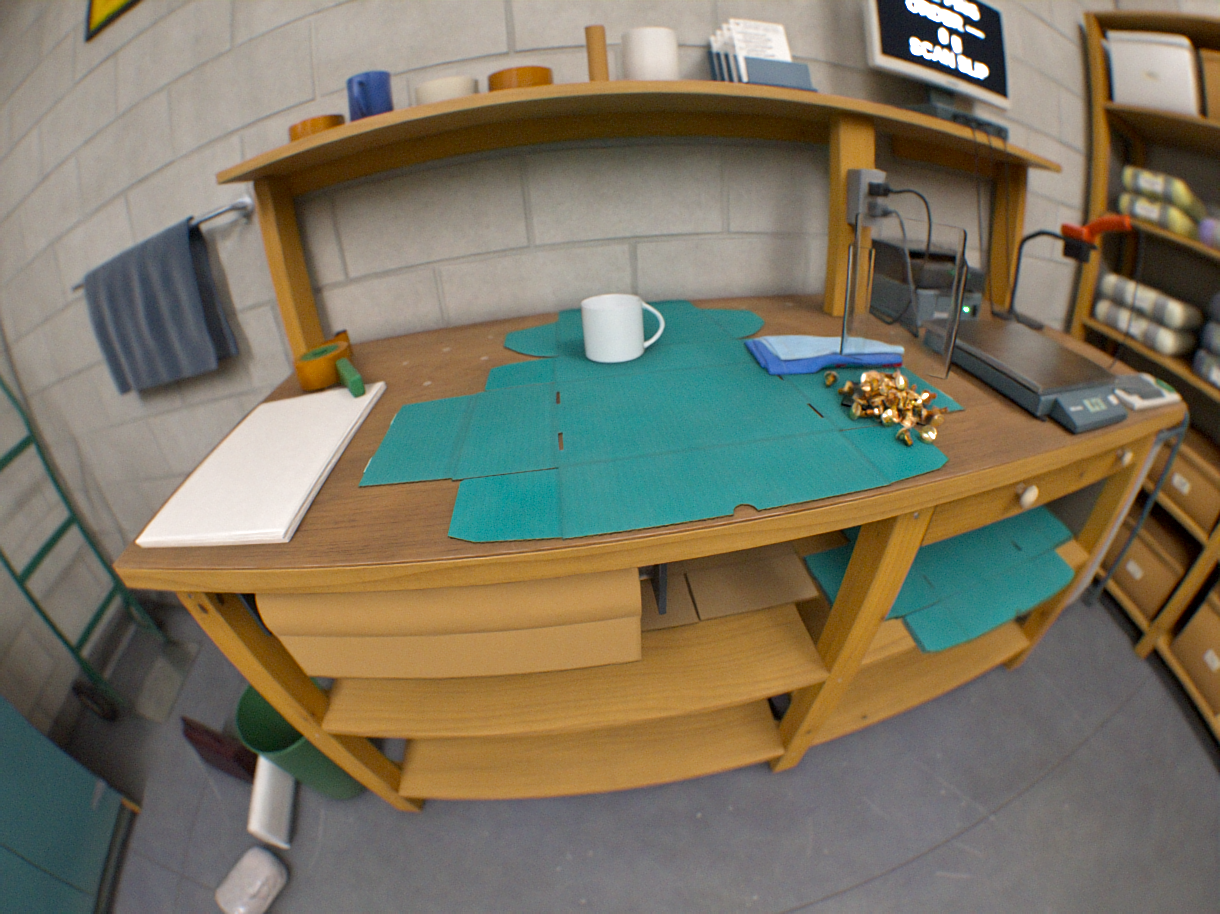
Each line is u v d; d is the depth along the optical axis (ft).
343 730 1.896
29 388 2.537
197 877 1.632
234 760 2.376
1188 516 2.008
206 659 3.692
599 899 2.109
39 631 2.298
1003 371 1.617
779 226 2.992
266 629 1.510
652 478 1.385
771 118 2.524
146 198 2.164
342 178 2.428
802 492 1.261
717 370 2.046
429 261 2.876
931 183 2.846
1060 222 3.001
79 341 2.523
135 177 2.046
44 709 1.960
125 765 2.257
